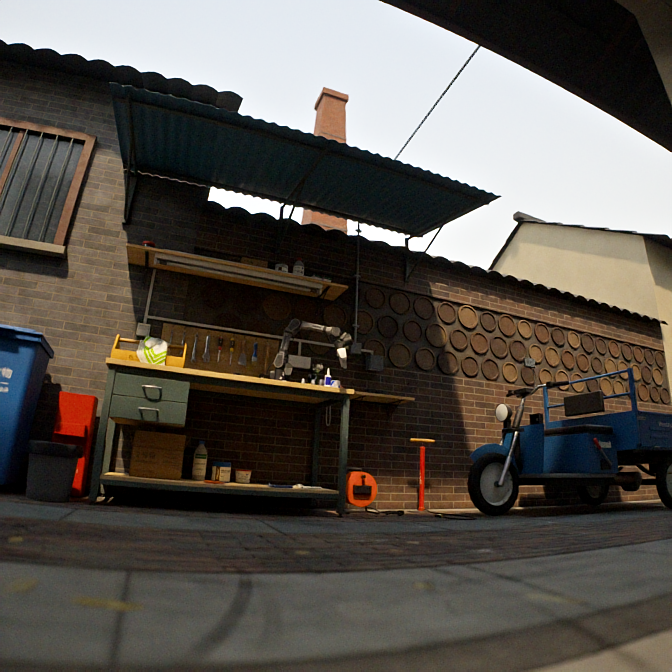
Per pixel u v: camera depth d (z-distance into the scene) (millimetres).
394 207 3542
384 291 3915
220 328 3276
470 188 3059
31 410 2435
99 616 672
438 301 4104
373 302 3838
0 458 2120
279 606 838
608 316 4985
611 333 4927
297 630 708
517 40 2248
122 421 2588
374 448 3476
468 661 591
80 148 3225
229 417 3142
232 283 3432
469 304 4208
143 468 2491
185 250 3342
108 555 1129
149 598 806
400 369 3745
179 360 2638
